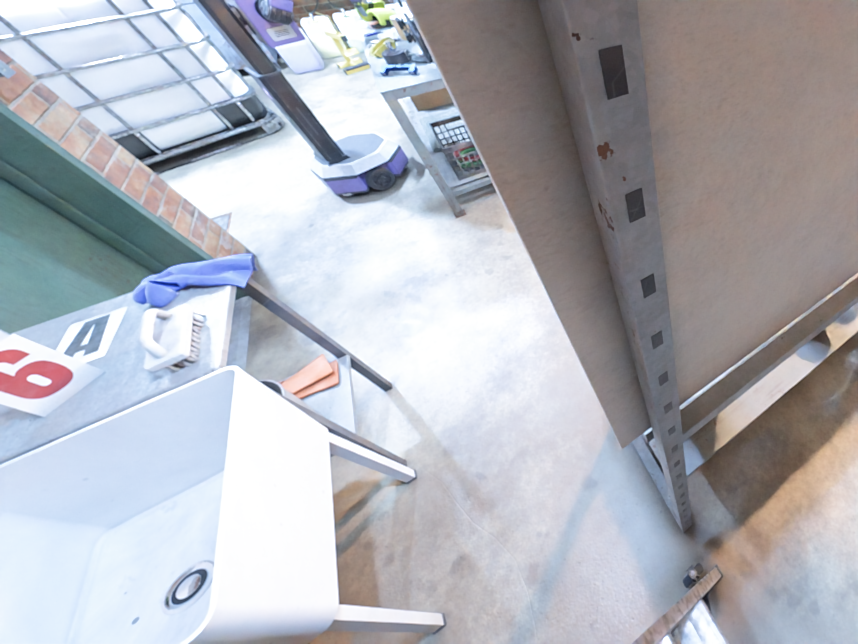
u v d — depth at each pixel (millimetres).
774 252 587
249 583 692
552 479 1486
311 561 846
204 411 925
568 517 1402
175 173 2898
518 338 1915
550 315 2009
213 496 987
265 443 875
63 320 1000
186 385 877
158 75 2726
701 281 502
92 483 866
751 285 605
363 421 1639
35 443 793
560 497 1445
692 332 573
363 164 2595
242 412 853
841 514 1406
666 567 1304
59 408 842
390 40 2294
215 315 1009
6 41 2254
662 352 457
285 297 2093
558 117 257
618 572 1295
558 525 1385
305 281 2171
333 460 1534
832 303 899
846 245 775
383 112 3562
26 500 813
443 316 2006
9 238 1345
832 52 394
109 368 907
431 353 1859
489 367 1808
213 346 946
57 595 824
